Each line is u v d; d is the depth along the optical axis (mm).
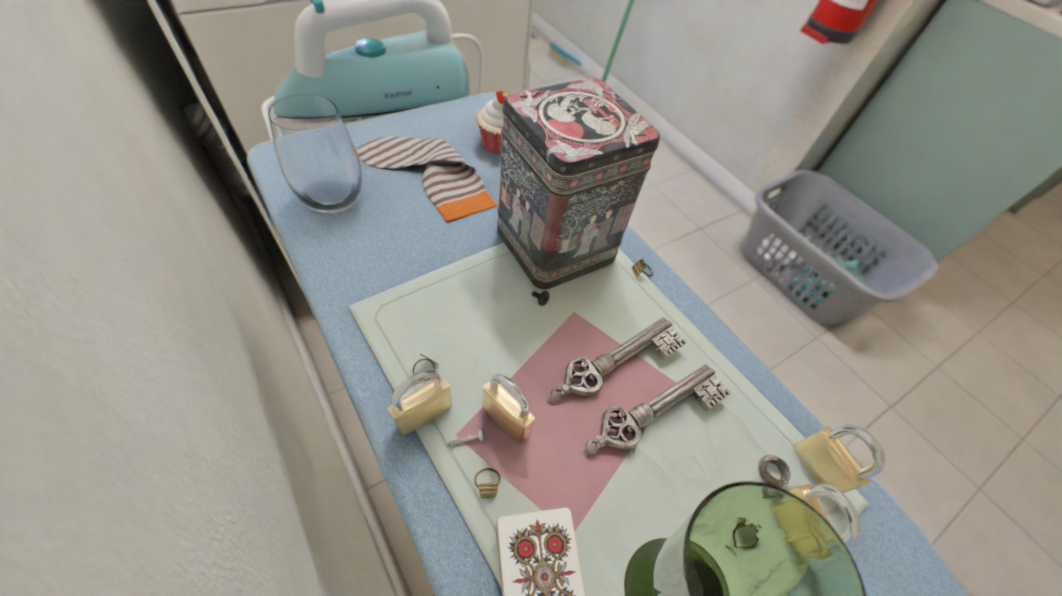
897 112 1540
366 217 528
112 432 250
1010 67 1278
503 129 421
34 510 177
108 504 220
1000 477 1388
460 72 676
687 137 2111
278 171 555
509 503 364
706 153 2057
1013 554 1257
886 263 1656
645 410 404
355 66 617
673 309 498
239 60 814
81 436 223
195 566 270
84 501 205
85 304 283
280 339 1041
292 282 1508
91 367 258
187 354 417
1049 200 2302
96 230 347
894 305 1757
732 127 1895
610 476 385
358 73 621
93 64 551
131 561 218
